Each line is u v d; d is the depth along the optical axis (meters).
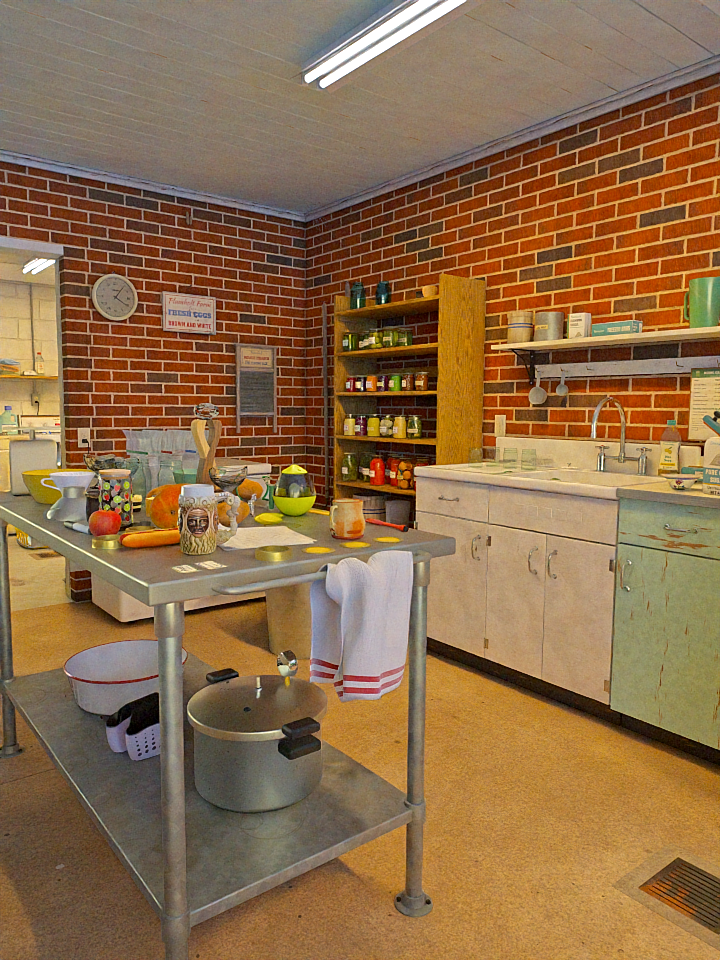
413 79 2.917
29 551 5.725
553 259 3.372
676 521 2.344
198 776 1.679
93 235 4.109
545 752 2.444
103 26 2.527
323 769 1.822
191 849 1.489
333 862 1.845
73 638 3.599
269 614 3.394
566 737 2.557
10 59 2.777
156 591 1.159
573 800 2.146
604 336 2.958
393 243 4.274
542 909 1.678
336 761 1.863
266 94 3.068
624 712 2.538
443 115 3.274
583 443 3.260
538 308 3.462
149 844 1.505
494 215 3.642
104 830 1.566
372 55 2.556
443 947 1.557
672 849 1.910
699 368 2.801
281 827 1.569
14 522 1.897
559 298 3.360
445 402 3.595
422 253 4.076
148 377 4.385
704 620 2.288
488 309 3.709
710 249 2.791
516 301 3.562
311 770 1.688
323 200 4.635
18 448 2.235
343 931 1.602
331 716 2.715
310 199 4.615
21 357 6.986
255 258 4.772
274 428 4.939
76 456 4.157
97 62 2.793
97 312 4.161
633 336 2.854
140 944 1.559
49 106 3.208
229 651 3.426
